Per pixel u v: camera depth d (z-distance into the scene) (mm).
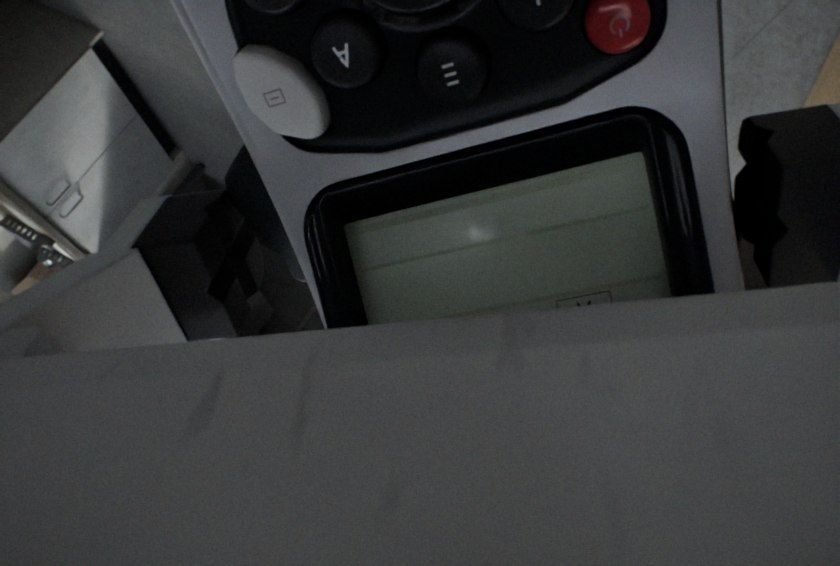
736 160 544
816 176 79
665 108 77
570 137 80
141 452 50
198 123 3288
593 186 85
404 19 78
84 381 58
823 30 417
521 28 74
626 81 77
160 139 3624
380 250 93
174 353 60
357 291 93
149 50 2890
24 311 85
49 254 3610
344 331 58
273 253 4181
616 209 85
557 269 88
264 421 50
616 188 84
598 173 84
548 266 88
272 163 89
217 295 100
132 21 2746
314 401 51
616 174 84
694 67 75
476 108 82
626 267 85
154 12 2584
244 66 80
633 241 85
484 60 77
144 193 3592
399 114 84
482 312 91
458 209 89
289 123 84
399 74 81
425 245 91
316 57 78
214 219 103
